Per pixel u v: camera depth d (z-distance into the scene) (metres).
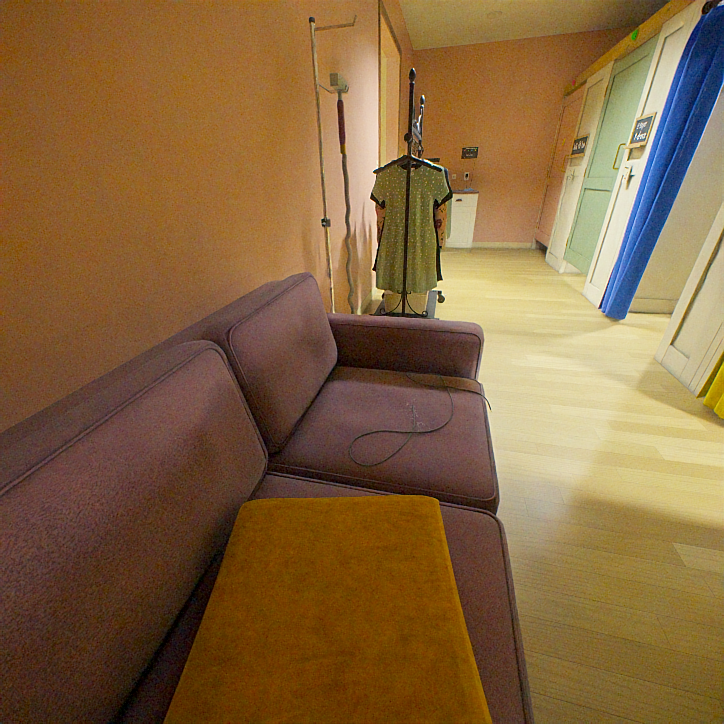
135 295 0.775
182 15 0.833
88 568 0.410
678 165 2.172
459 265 4.645
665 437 1.538
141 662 0.460
